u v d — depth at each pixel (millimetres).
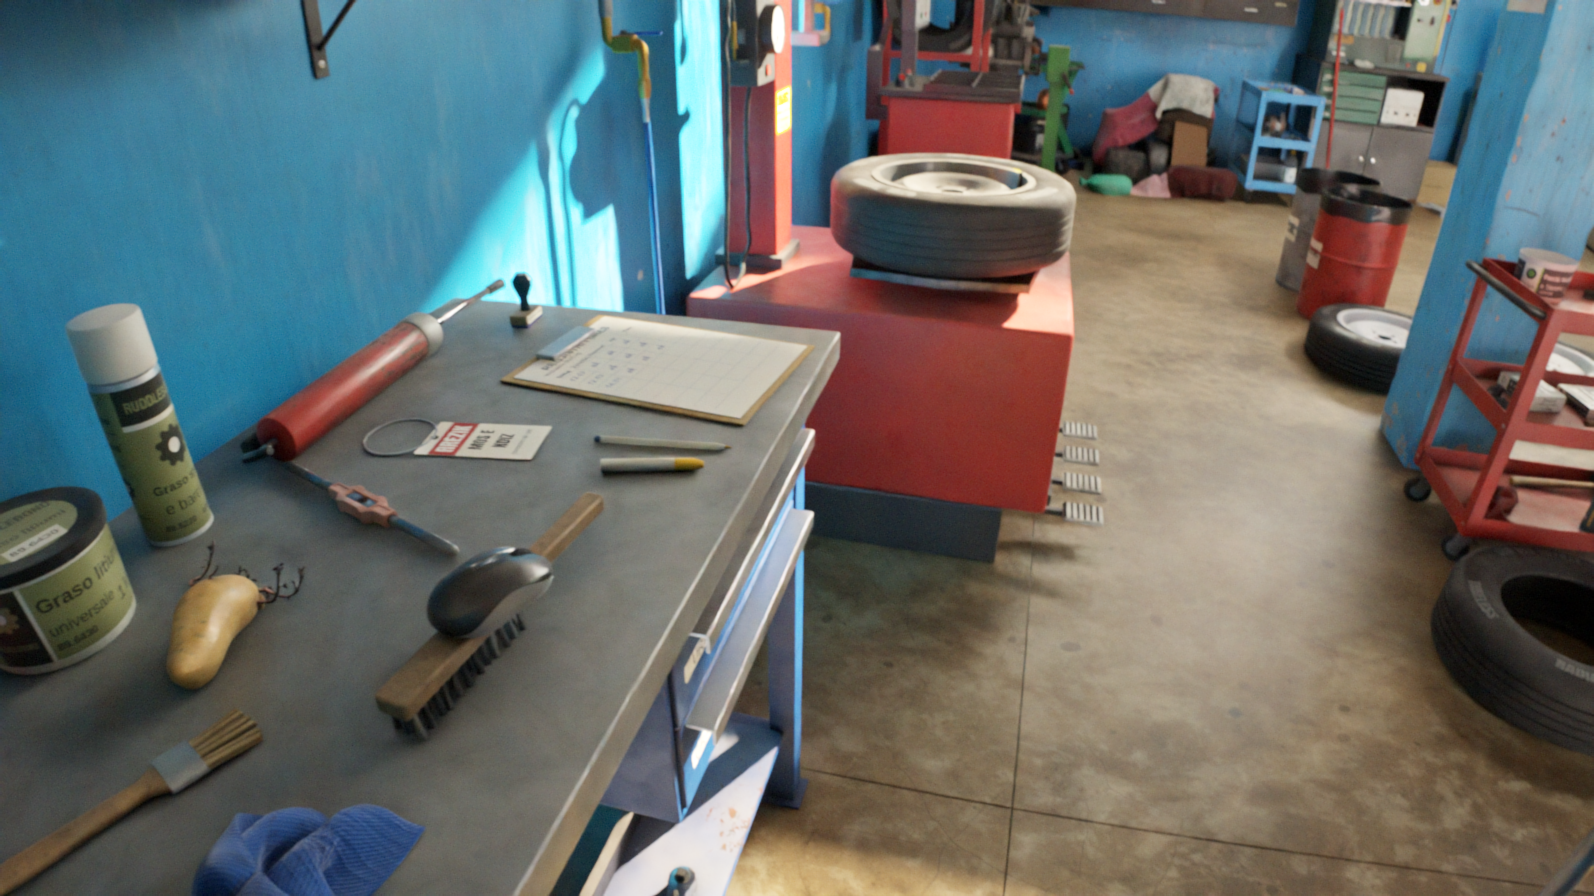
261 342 966
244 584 651
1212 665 1850
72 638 607
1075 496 2449
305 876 443
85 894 449
